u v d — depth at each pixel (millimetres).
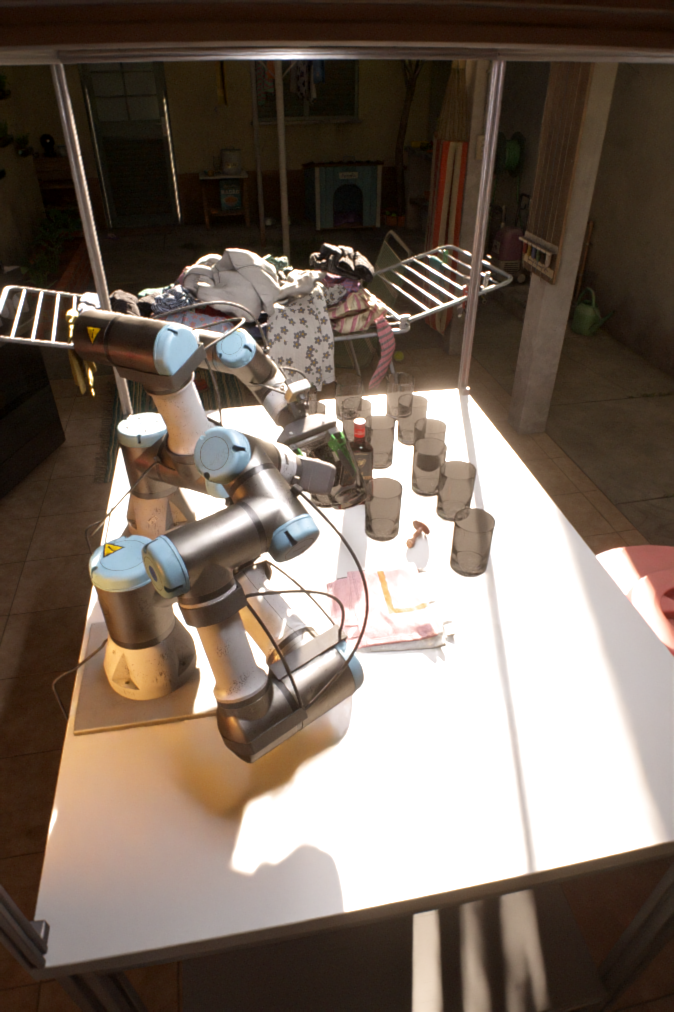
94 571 763
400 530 1176
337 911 649
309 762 791
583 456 3089
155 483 1085
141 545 801
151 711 840
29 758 1758
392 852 699
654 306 3917
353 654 699
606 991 1115
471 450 1411
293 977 1139
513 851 699
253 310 1868
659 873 1500
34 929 590
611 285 4320
